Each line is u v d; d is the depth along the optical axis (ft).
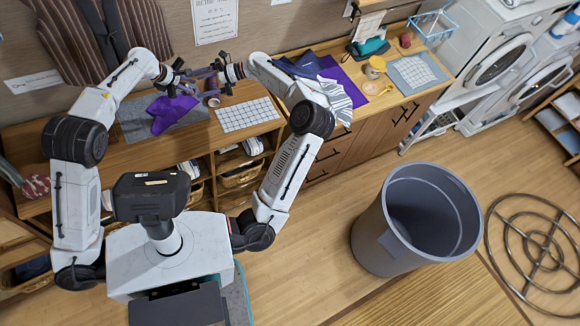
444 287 7.393
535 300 7.574
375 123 6.513
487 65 6.415
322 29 5.990
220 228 3.053
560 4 5.993
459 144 9.423
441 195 6.478
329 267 7.210
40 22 3.421
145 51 3.423
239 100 5.267
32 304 6.060
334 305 6.855
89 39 3.746
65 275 2.805
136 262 2.808
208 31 4.805
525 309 7.438
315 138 3.141
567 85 8.868
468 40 6.157
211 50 5.134
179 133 4.820
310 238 7.452
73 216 2.597
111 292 2.674
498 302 7.423
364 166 8.581
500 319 7.246
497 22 5.601
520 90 8.010
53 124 2.351
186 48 4.872
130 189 2.095
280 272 7.002
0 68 3.825
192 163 5.356
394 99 6.019
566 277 7.968
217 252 2.948
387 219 5.439
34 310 6.022
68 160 2.416
